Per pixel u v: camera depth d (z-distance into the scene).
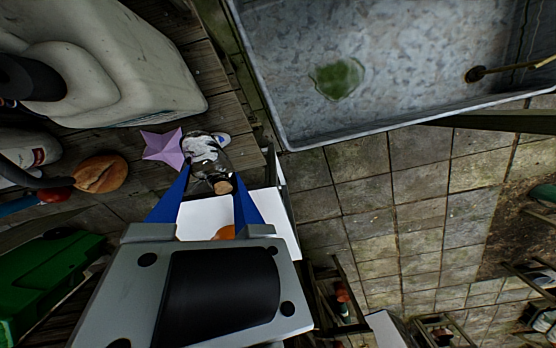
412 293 2.466
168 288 0.054
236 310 0.058
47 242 1.466
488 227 1.865
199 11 0.943
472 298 2.600
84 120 0.208
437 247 1.995
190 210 0.553
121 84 0.188
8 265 1.245
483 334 3.279
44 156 0.409
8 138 0.353
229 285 0.060
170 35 0.346
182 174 0.139
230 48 1.027
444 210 1.721
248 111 0.905
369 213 1.702
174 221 0.099
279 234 0.620
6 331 1.064
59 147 0.433
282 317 0.070
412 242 1.936
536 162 1.493
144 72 0.209
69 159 0.461
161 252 0.073
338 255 1.997
